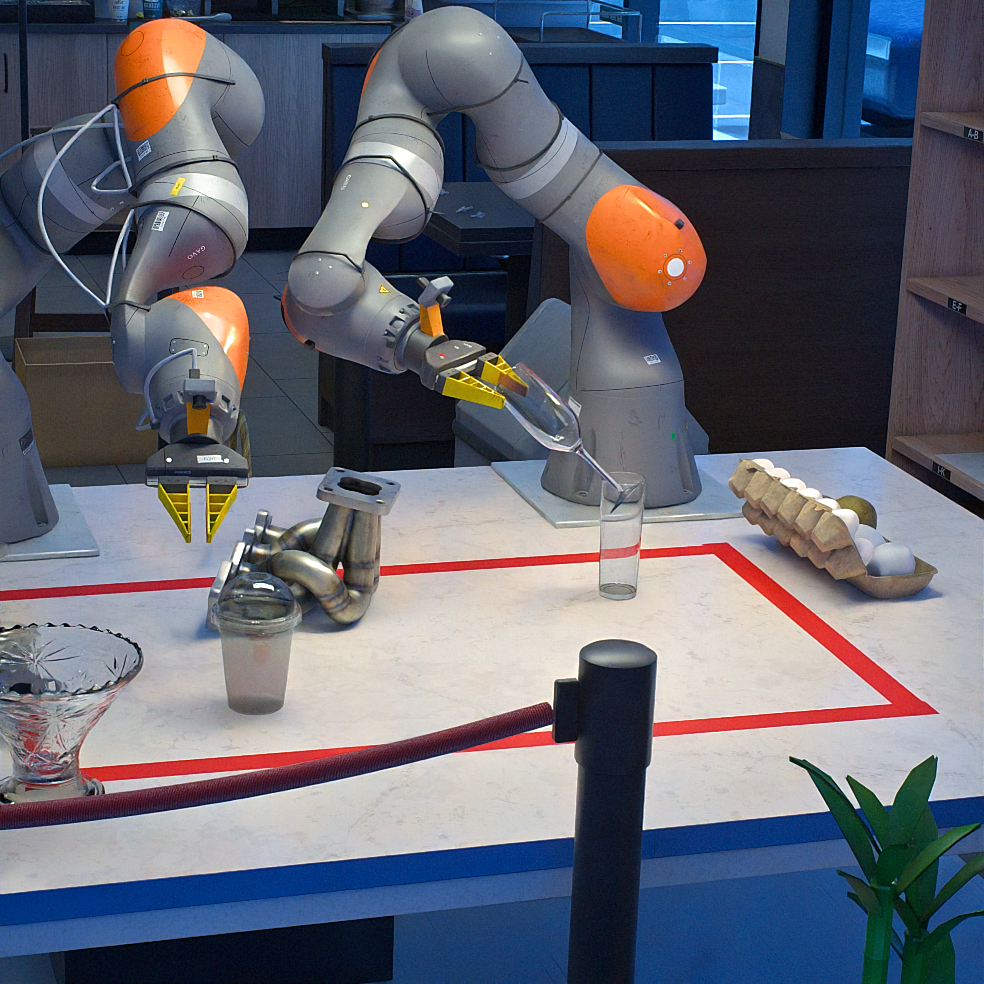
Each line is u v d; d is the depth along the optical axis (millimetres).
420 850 2344
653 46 6612
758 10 6436
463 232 5365
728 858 2461
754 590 3139
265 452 6407
